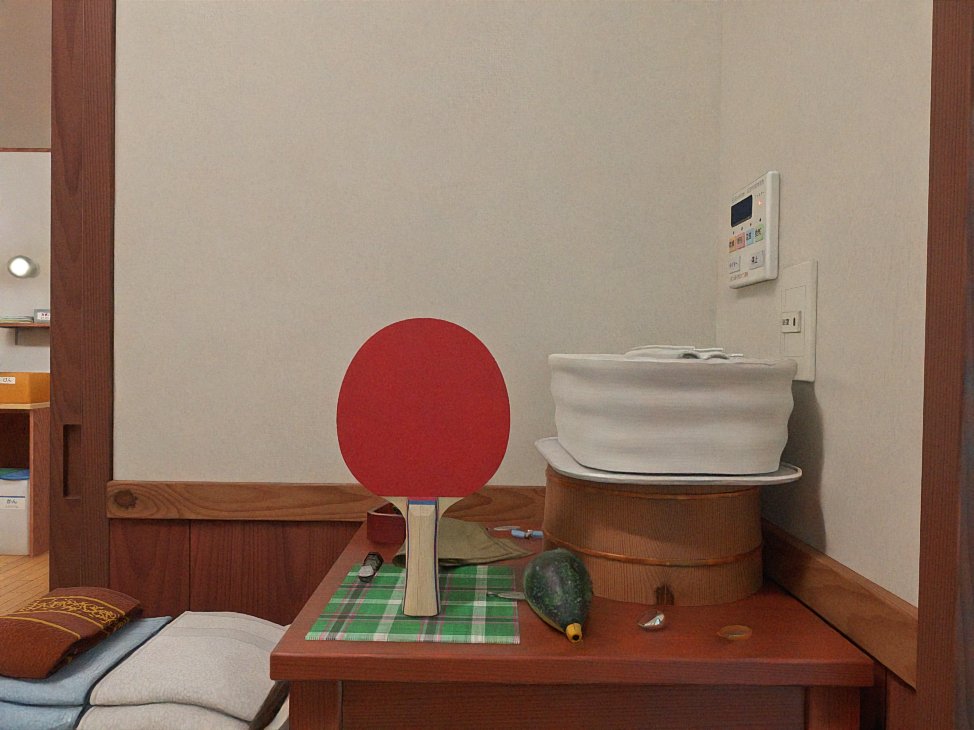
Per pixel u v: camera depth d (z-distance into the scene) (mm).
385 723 544
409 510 597
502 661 525
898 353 545
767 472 638
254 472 972
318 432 972
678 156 968
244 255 967
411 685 543
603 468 641
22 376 3878
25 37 2747
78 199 1008
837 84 645
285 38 963
